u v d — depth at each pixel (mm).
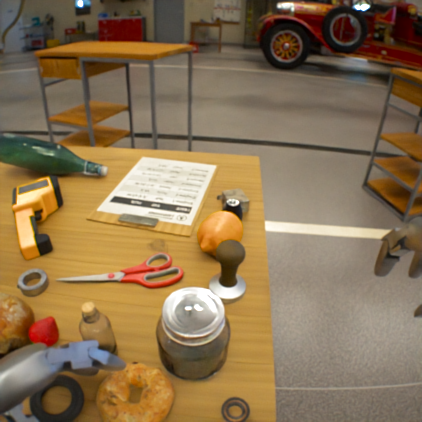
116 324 458
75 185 775
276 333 1433
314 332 1437
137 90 4799
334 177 2694
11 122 3660
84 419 338
